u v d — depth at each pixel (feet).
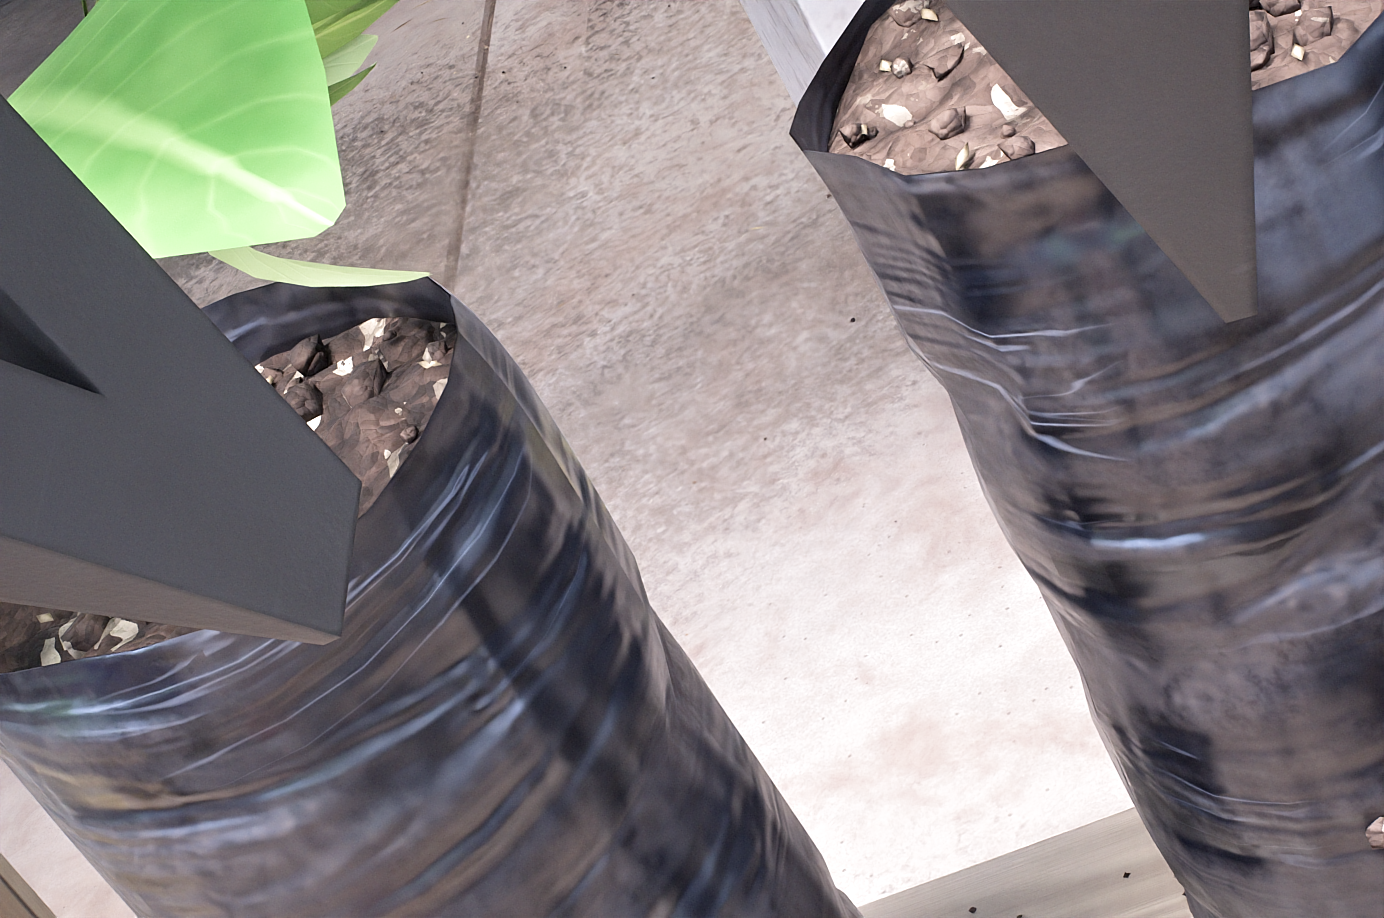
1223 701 1.156
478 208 7.619
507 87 8.203
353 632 1.029
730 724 1.258
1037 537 1.156
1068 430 1.074
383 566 1.028
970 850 4.641
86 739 1.052
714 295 6.579
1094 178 0.984
